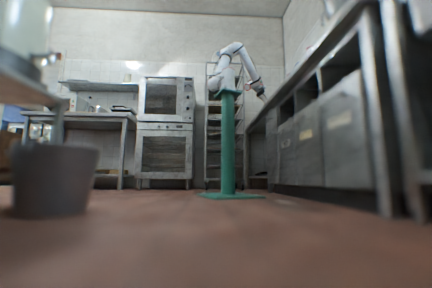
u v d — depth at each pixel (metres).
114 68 3.007
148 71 3.026
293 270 0.285
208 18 3.213
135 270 0.281
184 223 0.578
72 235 0.448
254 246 0.385
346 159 0.867
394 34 0.686
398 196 0.680
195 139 2.907
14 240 0.410
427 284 0.249
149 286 0.239
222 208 0.878
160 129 2.276
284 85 1.477
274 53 3.178
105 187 2.746
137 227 0.526
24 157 0.655
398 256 0.340
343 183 0.884
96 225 0.545
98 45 3.052
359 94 0.800
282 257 0.332
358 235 0.467
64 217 0.651
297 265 0.301
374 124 0.737
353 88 0.833
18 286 0.237
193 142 2.506
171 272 0.276
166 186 2.788
